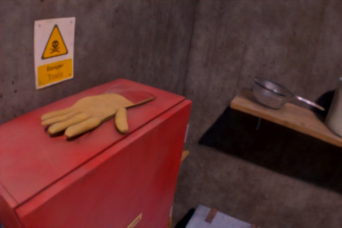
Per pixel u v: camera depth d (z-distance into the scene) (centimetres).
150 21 74.3
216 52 105.2
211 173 129.8
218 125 117.8
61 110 43.5
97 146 37.8
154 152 51.5
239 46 98.9
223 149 121.0
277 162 108.1
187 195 144.5
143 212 57.8
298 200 108.0
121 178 41.9
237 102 85.4
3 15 31.2
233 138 116.0
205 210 126.5
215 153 124.2
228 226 117.6
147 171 51.4
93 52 57.1
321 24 76.6
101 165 34.9
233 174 123.0
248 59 99.0
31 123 40.7
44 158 32.5
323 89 85.7
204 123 121.3
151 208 62.1
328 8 72.1
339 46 75.5
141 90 58.2
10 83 38.3
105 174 36.7
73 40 49.3
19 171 28.6
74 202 31.2
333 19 72.7
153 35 79.0
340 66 78.2
